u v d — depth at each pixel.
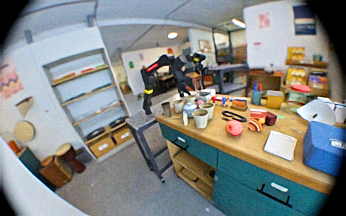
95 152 1.651
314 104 0.321
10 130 0.907
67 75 1.185
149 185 1.214
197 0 1.658
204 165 0.871
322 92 0.990
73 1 0.846
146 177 1.327
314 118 0.315
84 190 1.245
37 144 1.227
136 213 0.928
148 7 1.668
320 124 0.232
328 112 0.259
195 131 0.561
